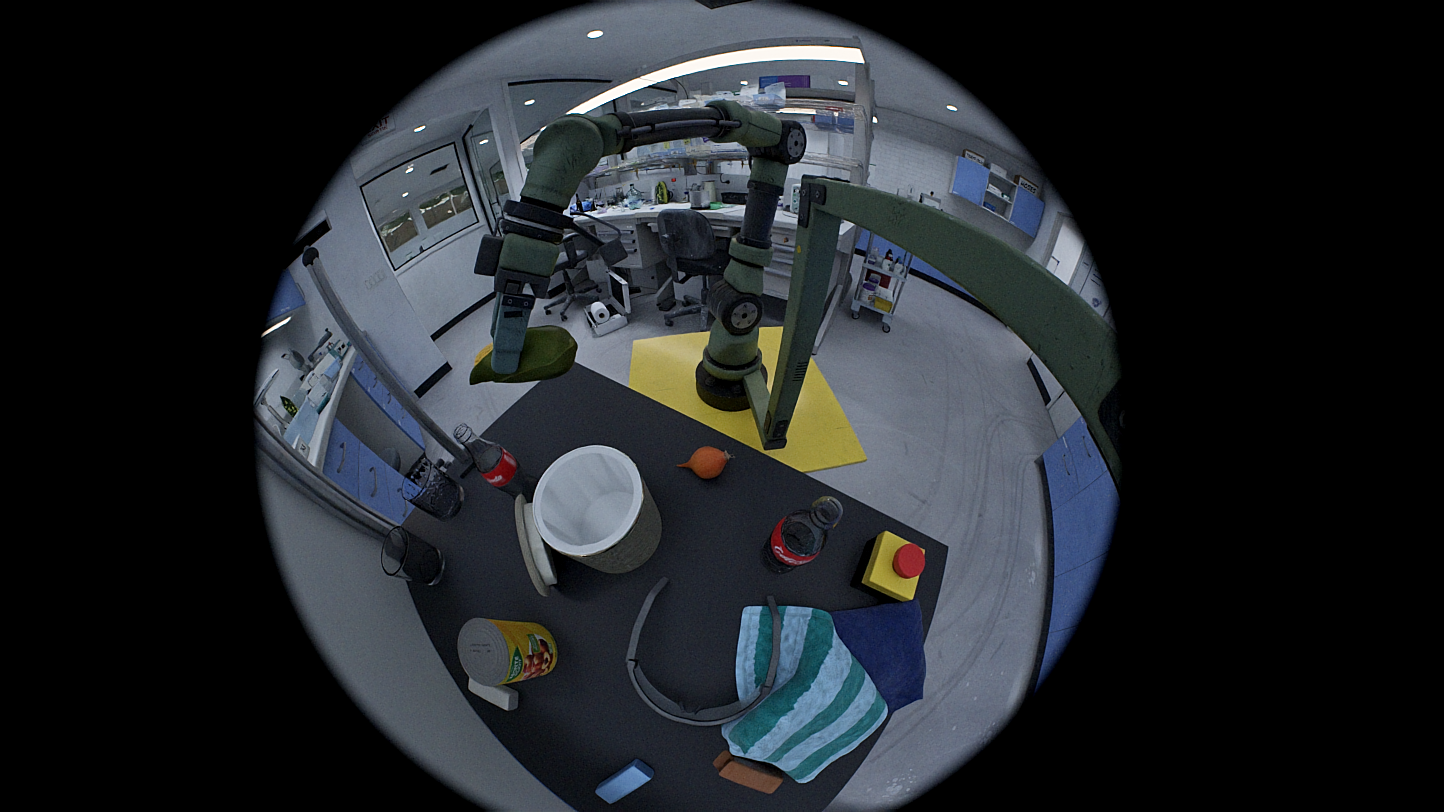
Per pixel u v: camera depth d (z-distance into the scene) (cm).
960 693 38.7
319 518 14.3
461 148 144.9
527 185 14.8
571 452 29.5
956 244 6.3
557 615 27.3
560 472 29.0
